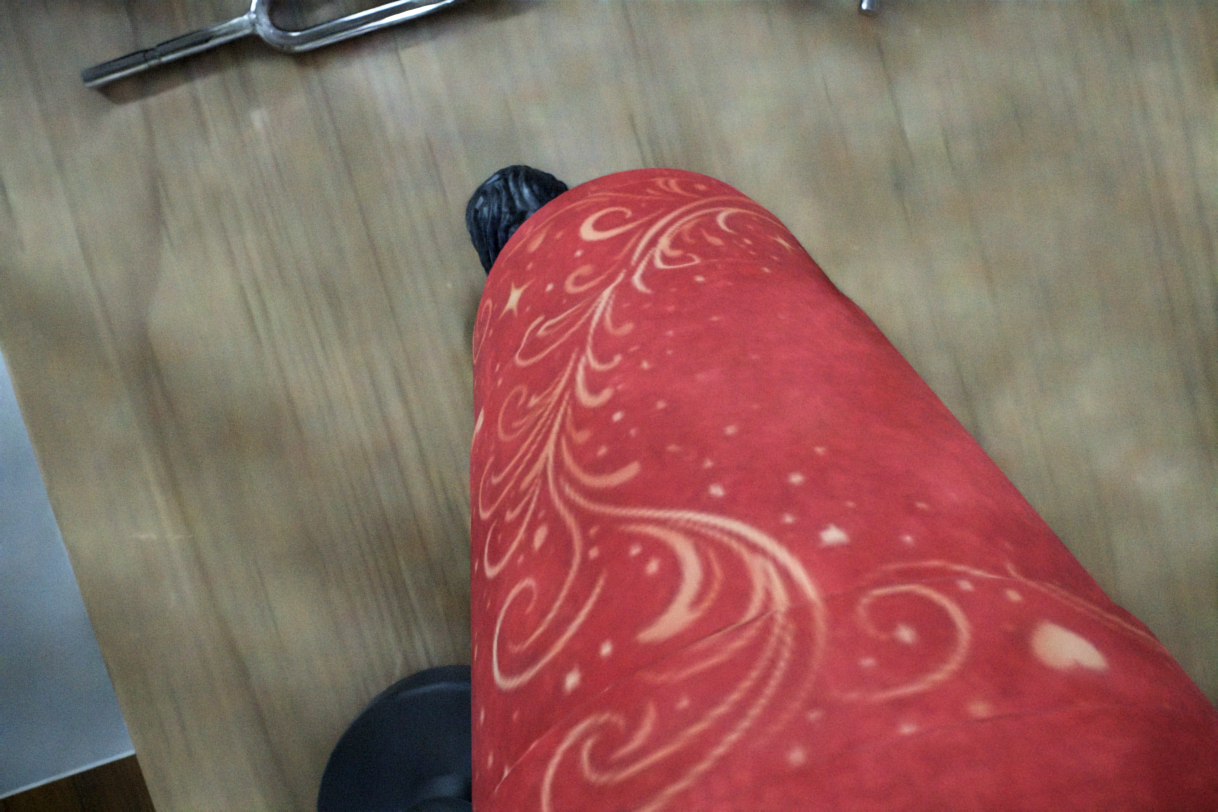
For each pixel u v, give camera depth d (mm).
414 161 211
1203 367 213
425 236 212
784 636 69
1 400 305
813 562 75
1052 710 62
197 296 213
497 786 79
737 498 81
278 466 216
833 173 210
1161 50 208
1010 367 213
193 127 210
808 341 100
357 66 209
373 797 207
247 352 214
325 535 217
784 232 131
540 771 74
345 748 208
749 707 66
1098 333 213
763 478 83
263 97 210
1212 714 71
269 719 221
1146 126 209
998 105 209
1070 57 208
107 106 210
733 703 67
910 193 210
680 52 208
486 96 209
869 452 85
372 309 213
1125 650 71
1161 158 209
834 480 82
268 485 217
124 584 219
